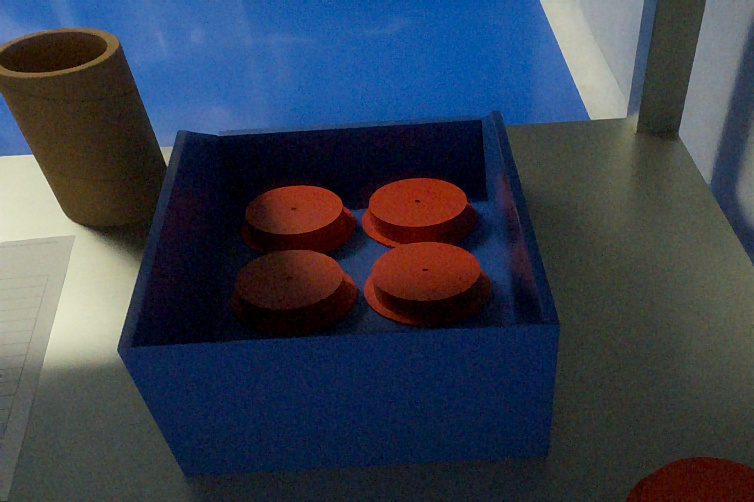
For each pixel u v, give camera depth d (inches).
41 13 65.77
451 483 21.56
